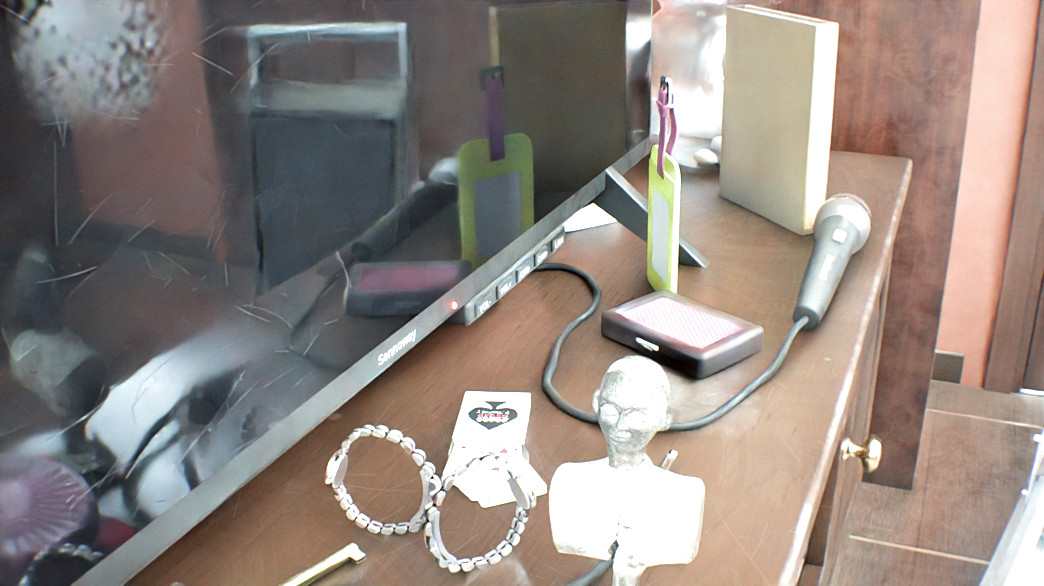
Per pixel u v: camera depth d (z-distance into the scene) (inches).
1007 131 63.48
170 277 15.61
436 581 19.16
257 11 16.62
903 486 58.79
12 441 13.06
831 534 35.66
